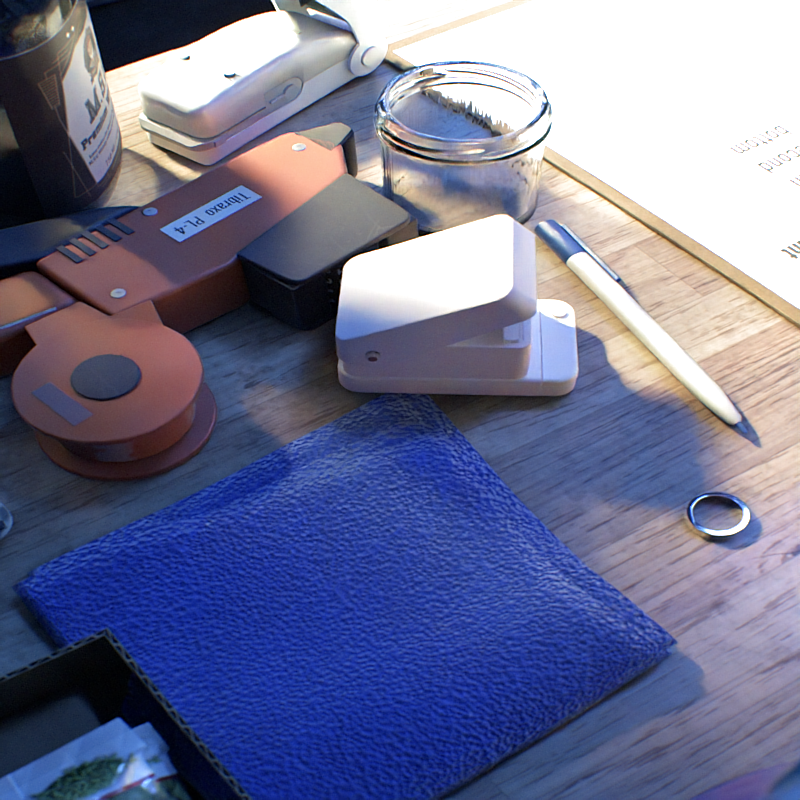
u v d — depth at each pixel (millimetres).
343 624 431
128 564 445
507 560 446
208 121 561
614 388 503
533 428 492
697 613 441
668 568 452
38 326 483
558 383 488
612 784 401
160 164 589
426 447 479
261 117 588
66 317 485
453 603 434
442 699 402
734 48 639
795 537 460
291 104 598
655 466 480
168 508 466
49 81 479
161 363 470
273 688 411
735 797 241
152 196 575
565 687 409
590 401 500
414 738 394
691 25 652
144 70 635
